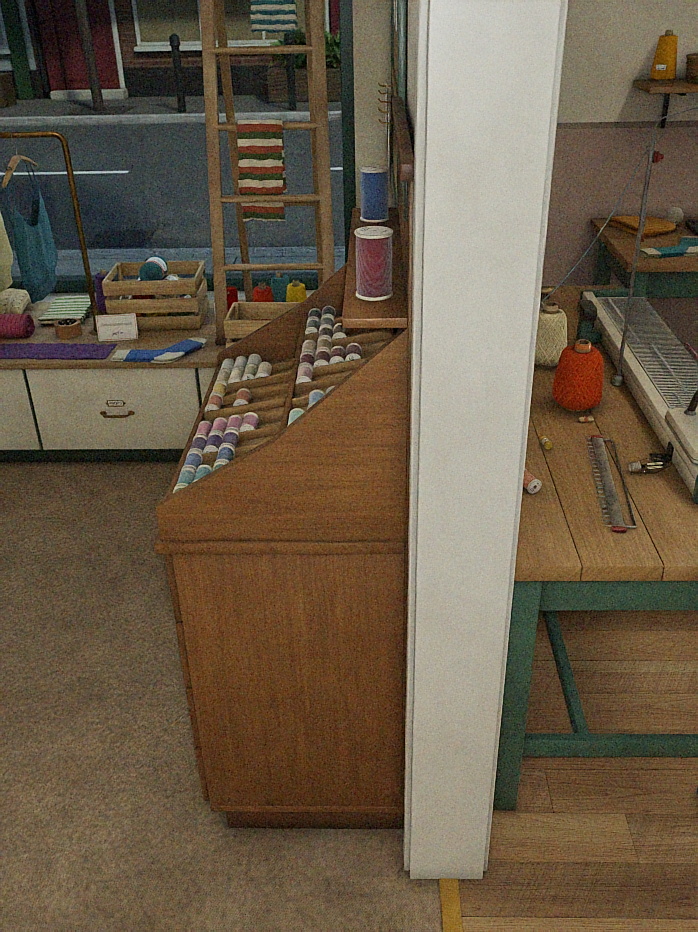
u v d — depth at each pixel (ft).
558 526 5.608
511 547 4.611
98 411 10.723
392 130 8.953
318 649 5.490
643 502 5.835
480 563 4.668
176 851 6.281
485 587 4.749
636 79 10.658
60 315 11.518
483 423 4.241
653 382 7.130
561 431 6.735
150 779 6.843
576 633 8.224
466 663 5.032
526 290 3.898
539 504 5.839
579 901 5.886
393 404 4.608
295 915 5.839
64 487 10.735
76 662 8.017
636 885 5.979
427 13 3.404
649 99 10.768
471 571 4.697
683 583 5.481
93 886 6.054
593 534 5.522
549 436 6.668
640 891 5.940
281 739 5.907
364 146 11.129
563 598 5.564
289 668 5.578
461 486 4.426
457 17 3.355
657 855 6.178
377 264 4.498
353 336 6.096
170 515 5.001
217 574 5.209
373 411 4.632
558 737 6.242
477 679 5.093
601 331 8.248
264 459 4.798
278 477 4.854
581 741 6.212
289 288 11.103
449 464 4.363
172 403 10.642
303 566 5.163
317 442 4.736
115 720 7.388
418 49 3.473
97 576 9.147
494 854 6.208
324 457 4.782
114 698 7.611
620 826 6.387
